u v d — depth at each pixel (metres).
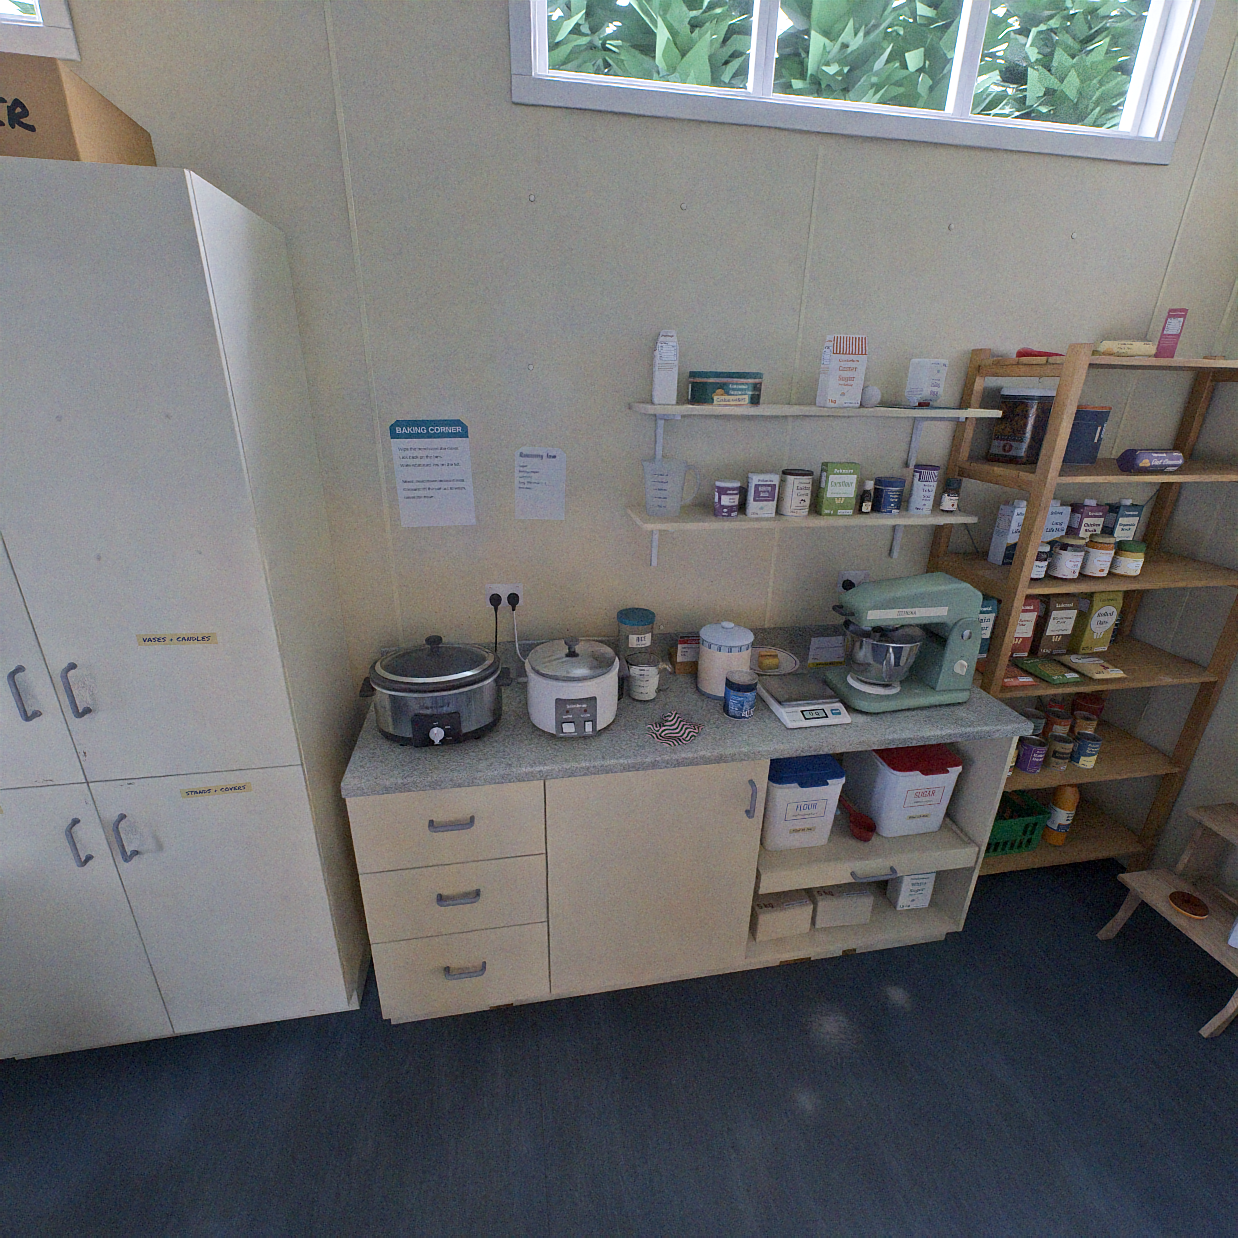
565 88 1.480
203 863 1.488
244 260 1.245
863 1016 1.844
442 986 1.678
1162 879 2.045
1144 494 2.211
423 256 1.564
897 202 1.717
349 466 1.709
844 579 2.104
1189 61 1.706
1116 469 1.832
